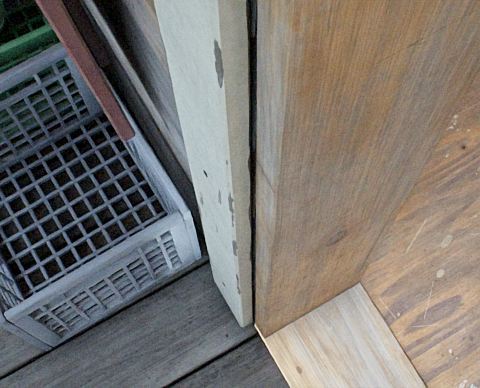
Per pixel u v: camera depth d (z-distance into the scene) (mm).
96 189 1326
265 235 725
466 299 1269
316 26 379
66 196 1337
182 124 685
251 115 540
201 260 1298
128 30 913
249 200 682
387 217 907
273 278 863
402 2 408
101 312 1252
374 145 615
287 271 871
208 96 505
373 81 488
